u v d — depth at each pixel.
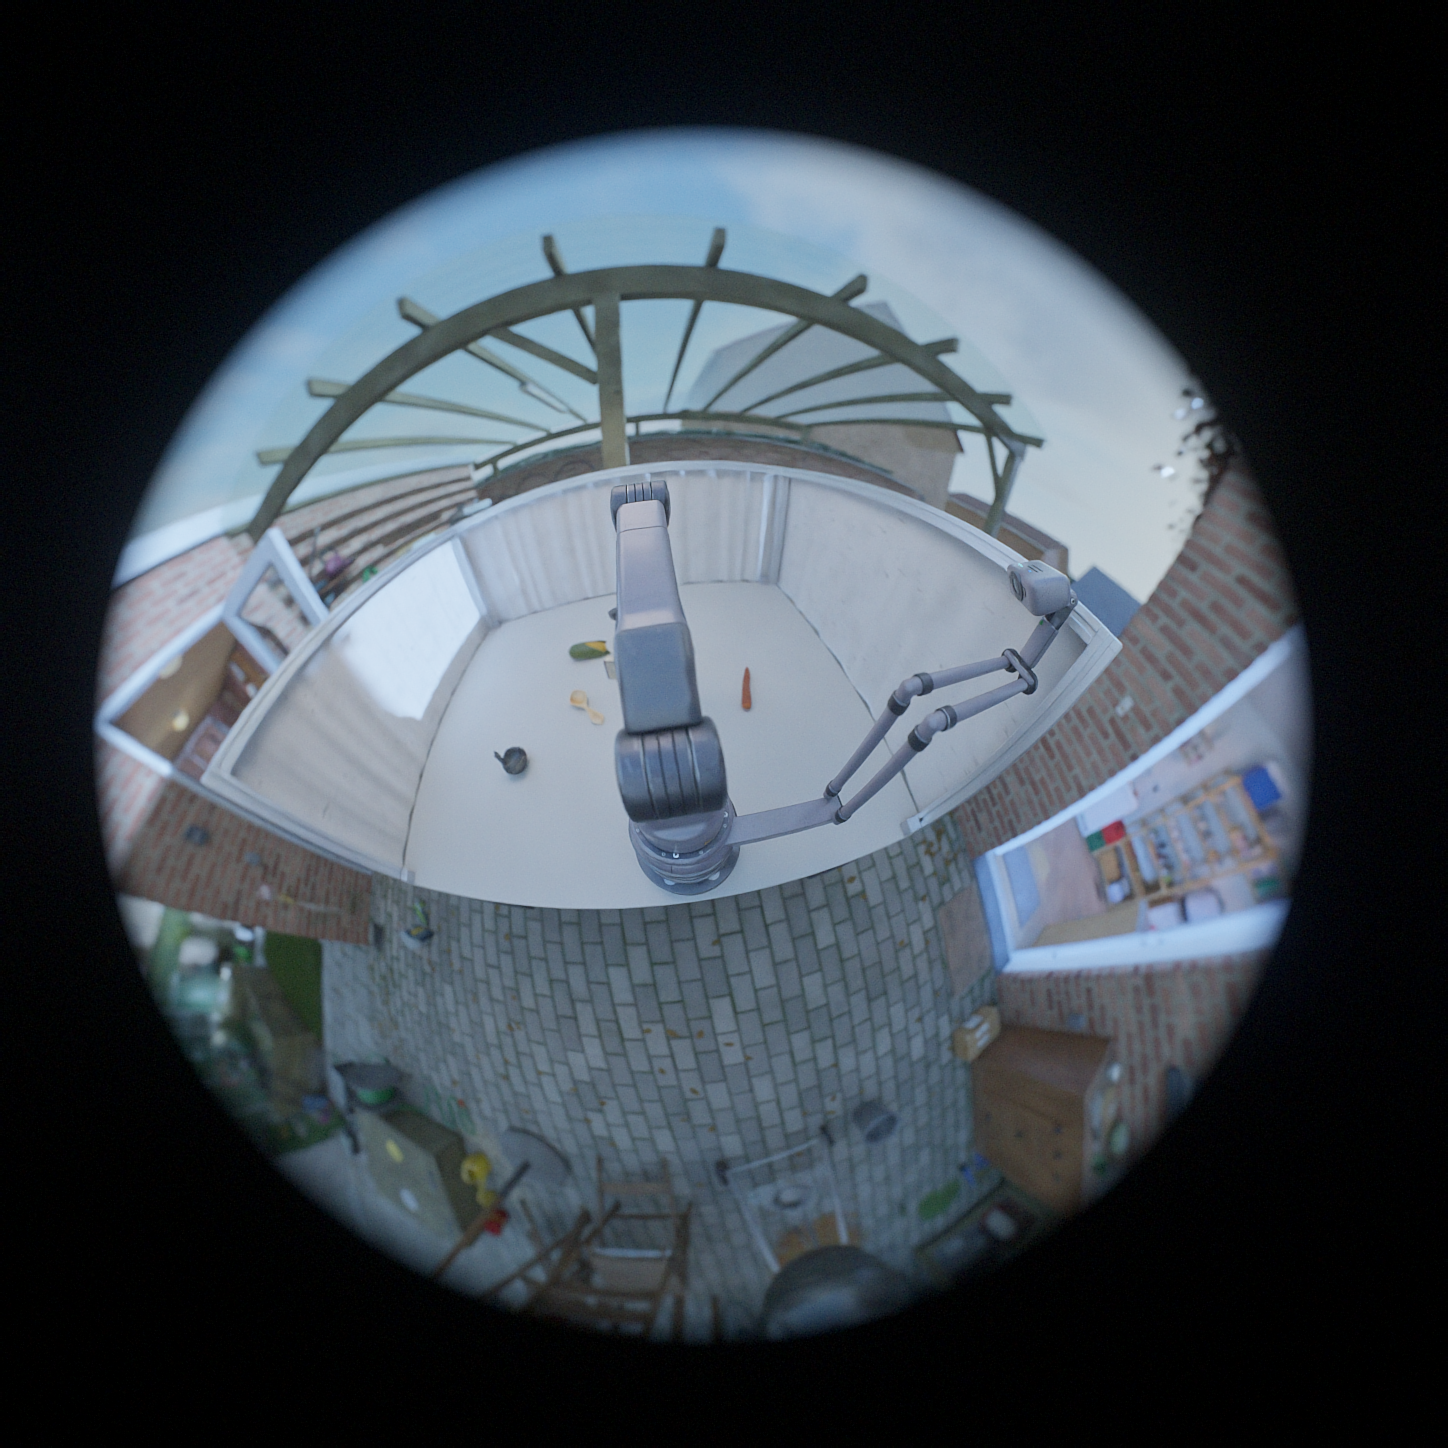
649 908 1.148
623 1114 0.368
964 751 0.420
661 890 0.501
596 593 1.187
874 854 1.264
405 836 0.476
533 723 0.745
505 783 0.627
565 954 0.959
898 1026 0.609
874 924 1.030
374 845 0.338
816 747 0.699
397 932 0.709
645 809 0.235
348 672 0.290
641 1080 0.542
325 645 0.192
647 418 2.037
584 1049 0.627
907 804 0.592
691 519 0.977
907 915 1.022
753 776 0.653
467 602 0.900
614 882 0.506
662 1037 0.728
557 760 0.673
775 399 1.341
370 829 0.338
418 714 0.626
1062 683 0.148
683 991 0.896
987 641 0.314
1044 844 0.996
